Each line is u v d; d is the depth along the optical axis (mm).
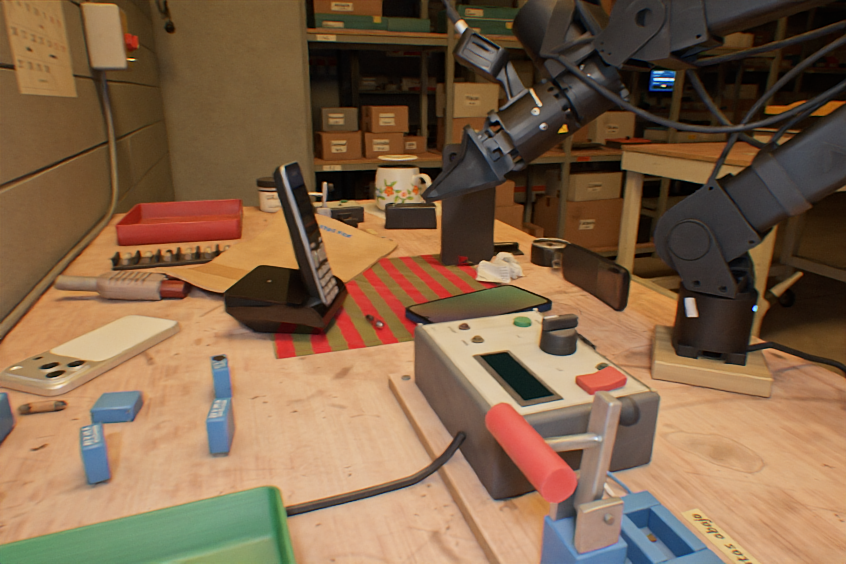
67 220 861
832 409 436
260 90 2497
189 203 1092
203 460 373
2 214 621
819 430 409
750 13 401
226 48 2406
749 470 364
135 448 385
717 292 445
